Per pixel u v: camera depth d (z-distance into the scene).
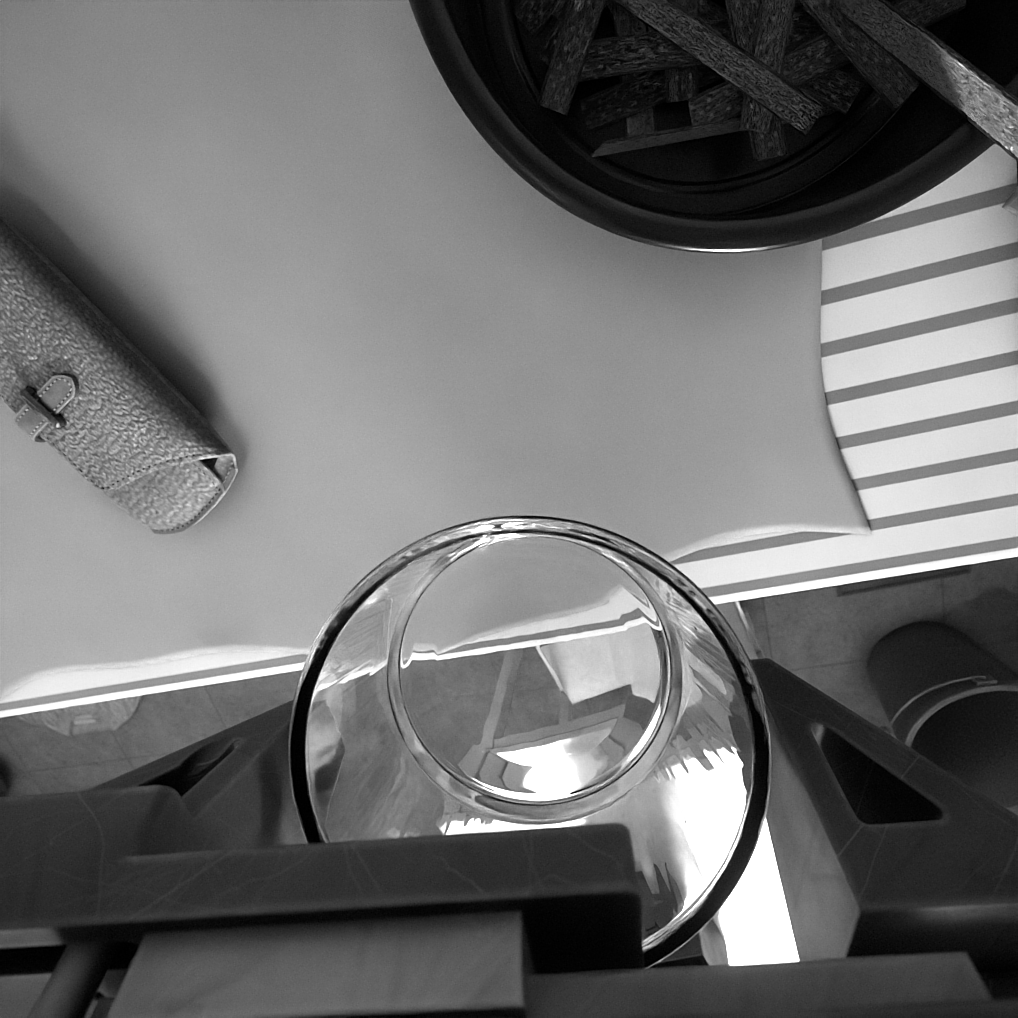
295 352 0.301
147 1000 0.060
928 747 1.208
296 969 0.061
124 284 0.300
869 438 0.282
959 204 0.246
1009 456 0.277
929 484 0.286
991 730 1.187
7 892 0.069
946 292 0.257
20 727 1.688
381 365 0.298
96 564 0.362
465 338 0.288
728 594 0.319
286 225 0.280
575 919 0.064
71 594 0.372
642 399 0.288
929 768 0.094
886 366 0.271
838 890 0.085
